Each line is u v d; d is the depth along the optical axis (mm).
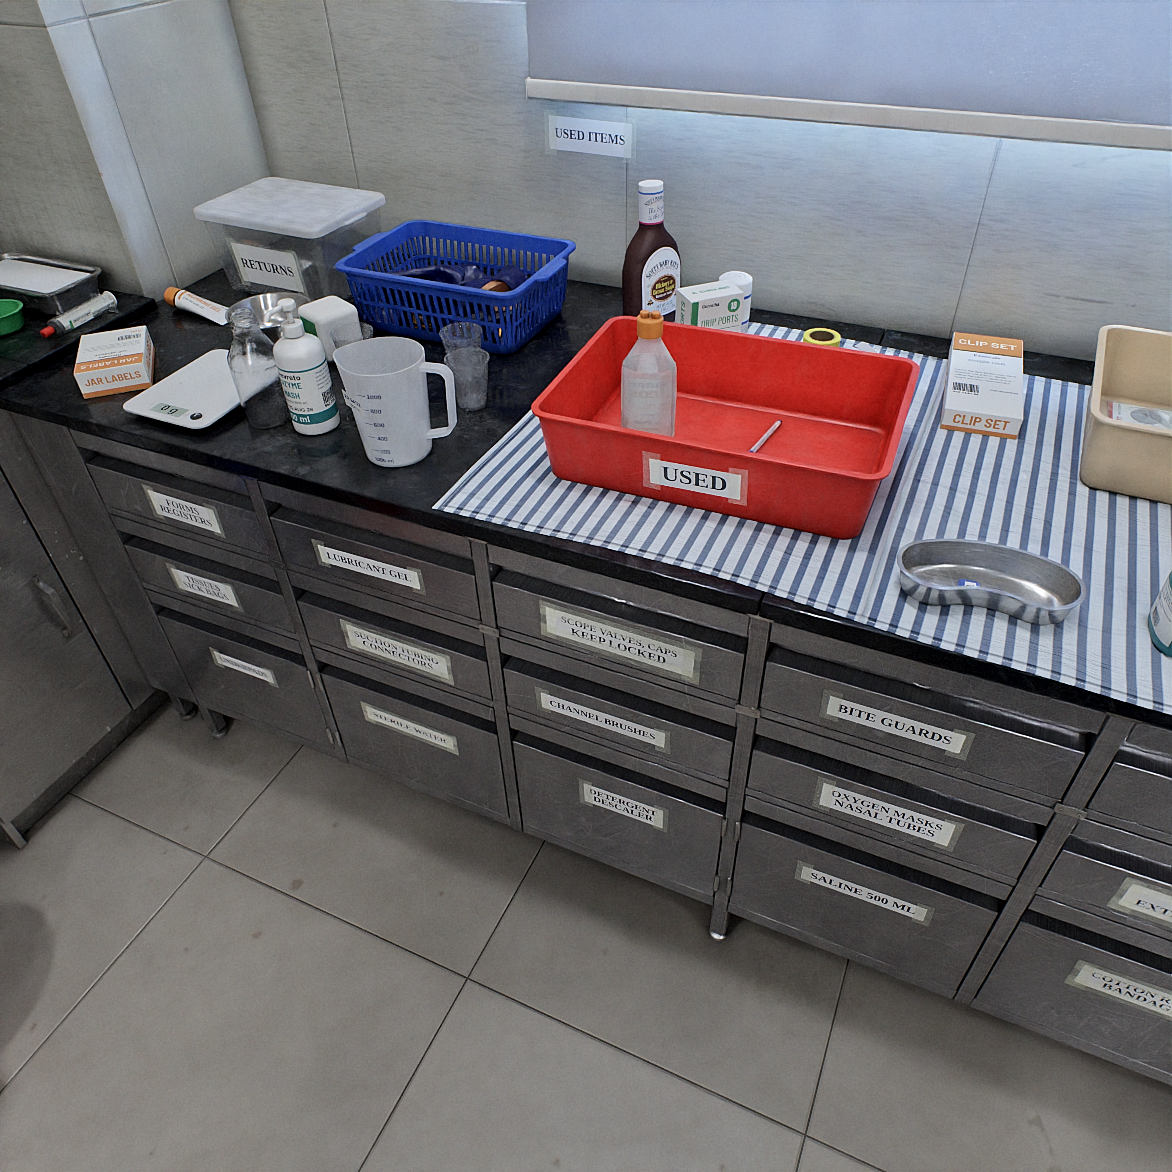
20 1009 1542
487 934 1621
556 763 1461
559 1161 1345
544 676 1345
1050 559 1071
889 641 986
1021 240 1386
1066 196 1325
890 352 1484
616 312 1635
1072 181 1310
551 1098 1411
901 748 1109
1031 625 987
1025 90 1218
